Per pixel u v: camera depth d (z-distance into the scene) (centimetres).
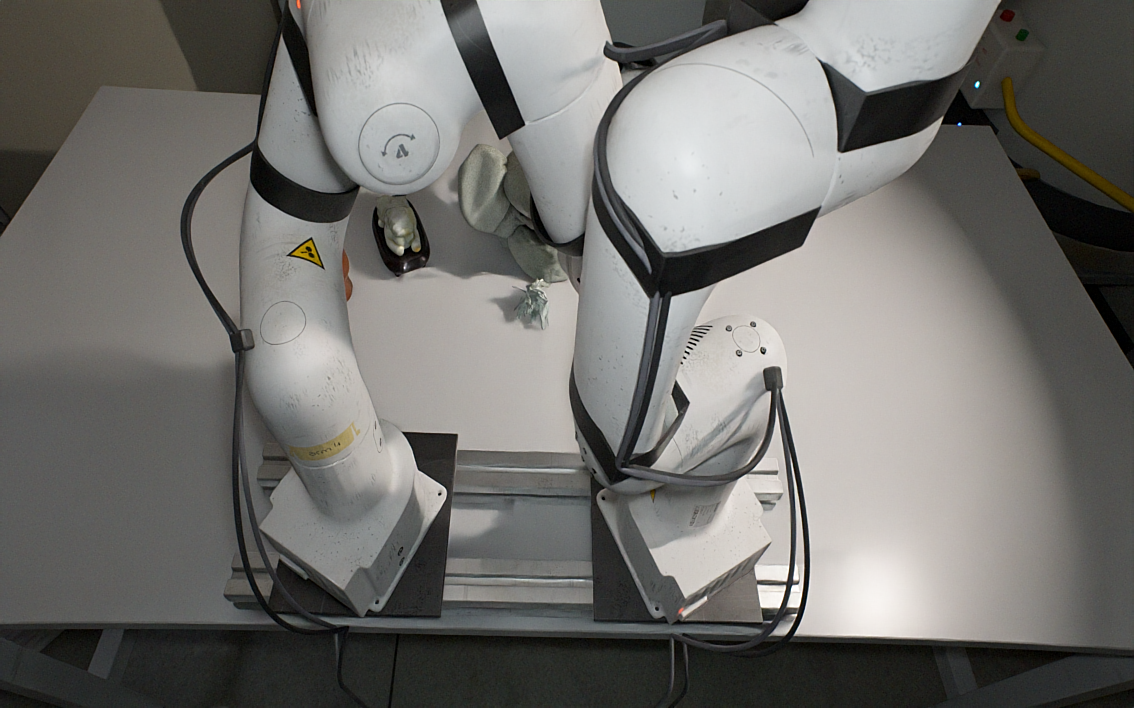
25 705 123.0
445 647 130.9
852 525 71.2
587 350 33.6
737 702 127.5
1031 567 69.5
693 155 23.1
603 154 25.8
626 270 26.9
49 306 82.9
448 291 86.9
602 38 32.4
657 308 25.8
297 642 130.3
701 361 41.4
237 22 142.4
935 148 107.7
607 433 35.9
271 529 55.8
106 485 70.3
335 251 49.0
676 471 41.2
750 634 64.6
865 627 65.3
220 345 80.7
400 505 57.5
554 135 34.0
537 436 75.6
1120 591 68.6
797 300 88.5
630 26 119.8
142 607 63.7
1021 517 72.5
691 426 40.2
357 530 56.0
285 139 43.2
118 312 82.8
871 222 97.5
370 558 54.8
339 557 54.8
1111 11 111.0
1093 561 70.2
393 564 59.3
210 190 95.4
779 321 86.4
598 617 60.3
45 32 143.1
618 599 61.3
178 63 149.0
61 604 63.6
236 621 63.3
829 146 24.7
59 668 95.4
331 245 48.6
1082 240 131.0
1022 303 89.8
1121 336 171.8
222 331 81.9
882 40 23.7
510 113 32.4
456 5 28.3
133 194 94.3
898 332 86.2
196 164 98.3
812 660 132.3
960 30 23.1
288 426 43.3
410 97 29.6
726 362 41.5
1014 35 123.4
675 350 28.9
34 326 81.1
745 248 25.6
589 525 70.0
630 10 117.6
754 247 26.0
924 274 92.1
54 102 155.4
